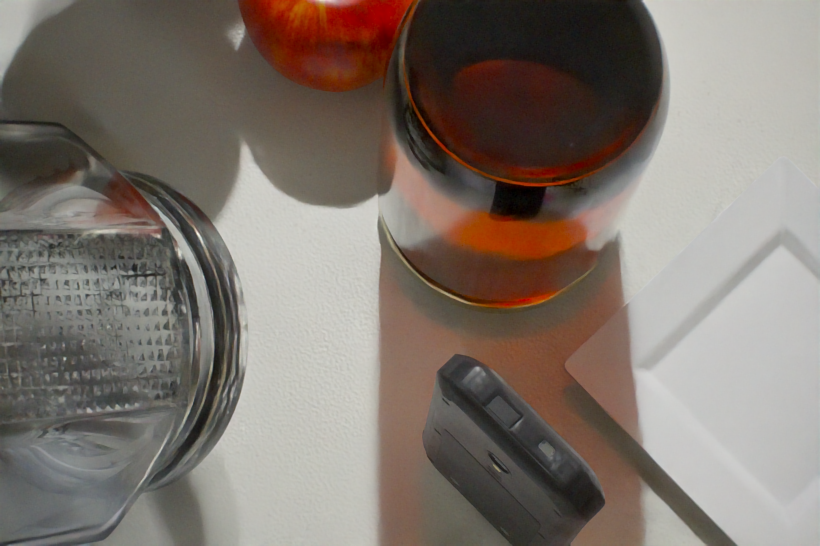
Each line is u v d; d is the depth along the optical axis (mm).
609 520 792
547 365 805
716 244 809
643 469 797
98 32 830
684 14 840
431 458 779
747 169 825
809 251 812
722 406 801
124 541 784
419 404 800
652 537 791
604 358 797
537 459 663
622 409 792
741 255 810
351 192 818
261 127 823
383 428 797
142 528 785
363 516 789
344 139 823
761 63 836
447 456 749
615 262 815
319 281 809
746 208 812
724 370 804
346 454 794
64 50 827
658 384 801
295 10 774
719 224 810
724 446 797
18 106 821
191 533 785
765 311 810
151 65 827
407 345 805
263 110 824
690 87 832
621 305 811
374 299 808
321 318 806
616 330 799
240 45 830
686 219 820
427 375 802
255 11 785
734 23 839
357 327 806
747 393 802
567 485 661
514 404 667
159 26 831
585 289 812
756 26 839
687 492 785
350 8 773
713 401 801
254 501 789
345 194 818
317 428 796
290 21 775
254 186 817
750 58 836
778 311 810
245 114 824
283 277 809
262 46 792
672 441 791
